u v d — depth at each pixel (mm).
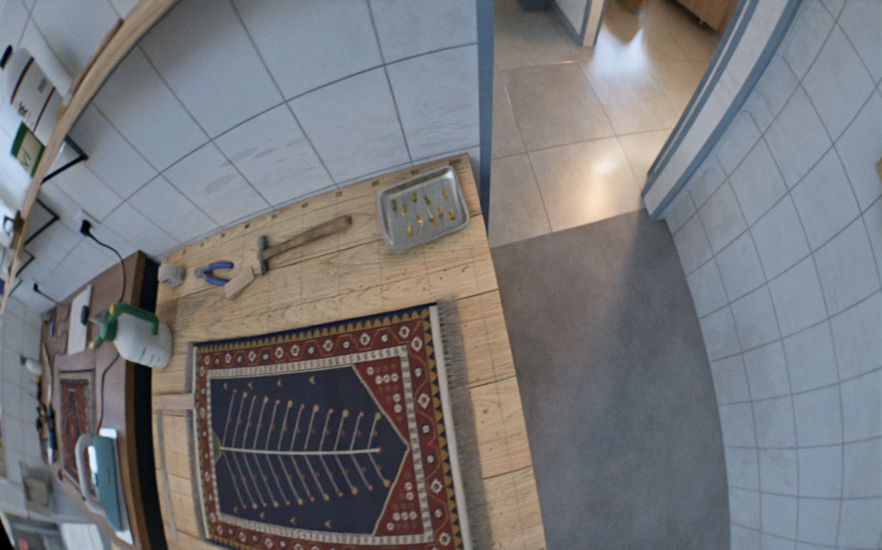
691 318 1205
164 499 450
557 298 1318
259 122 495
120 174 418
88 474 357
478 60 513
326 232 660
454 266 623
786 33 404
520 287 1351
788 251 621
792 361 594
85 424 426
